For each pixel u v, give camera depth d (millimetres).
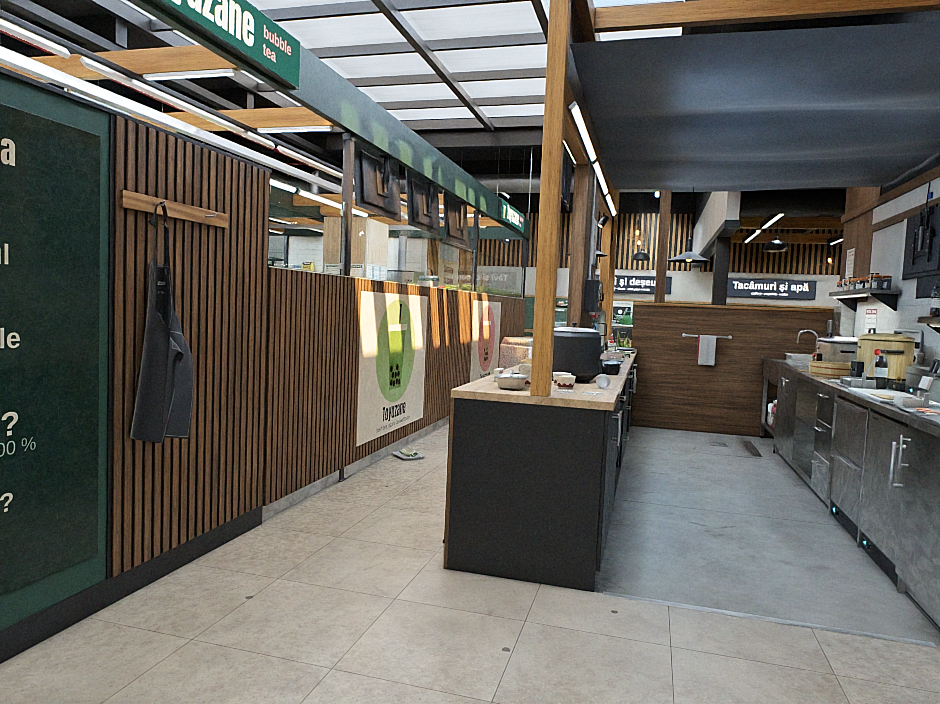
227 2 3142
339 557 3368
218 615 2701
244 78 9213
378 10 6731
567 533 3105
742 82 3279
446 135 11141
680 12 3812
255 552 3385
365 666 2370
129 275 2730
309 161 5726
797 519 4358
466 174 7356
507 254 14697
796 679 2410
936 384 3735
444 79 8402
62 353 2450
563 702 2205
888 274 5582
